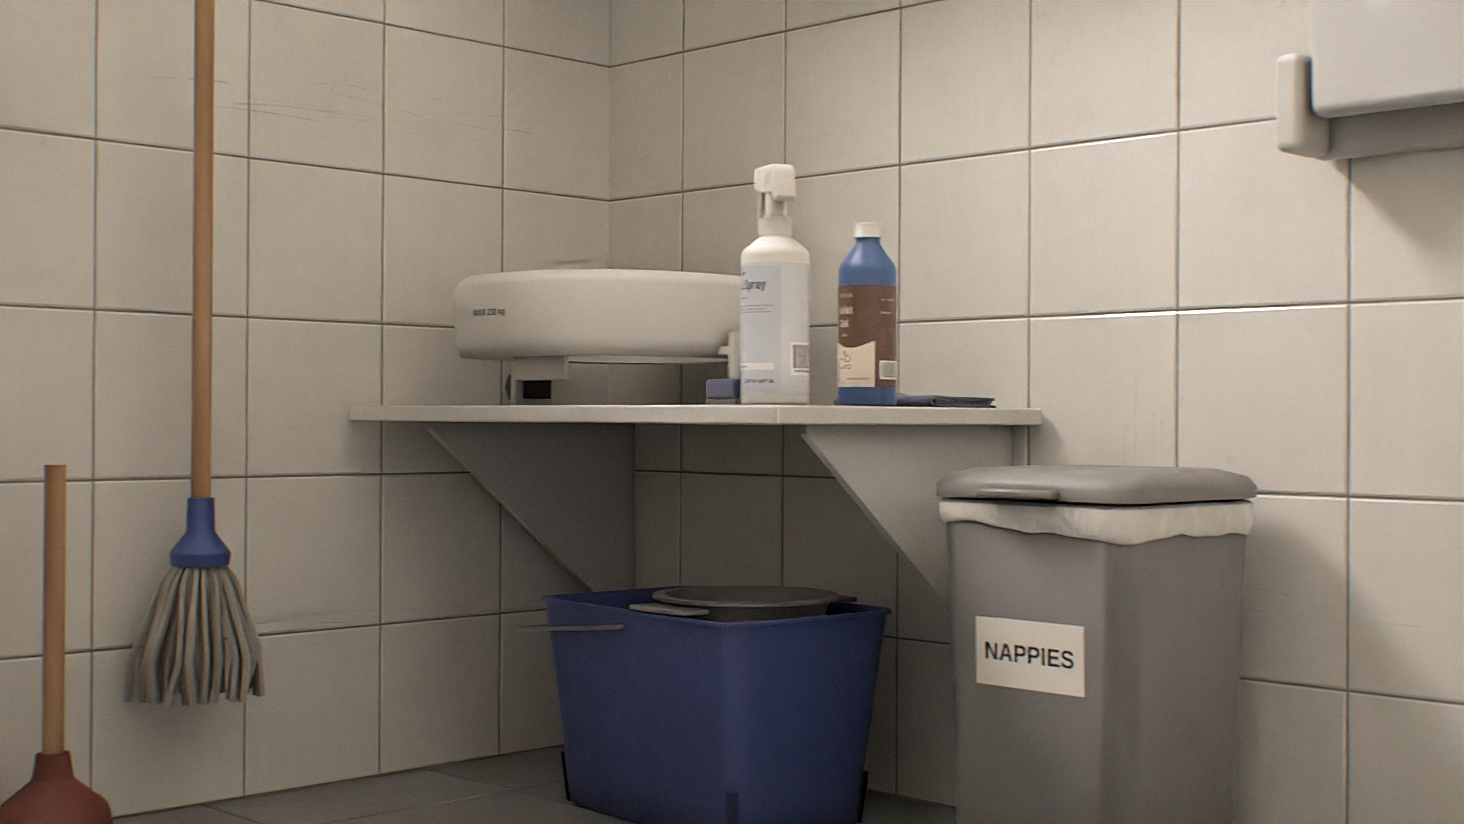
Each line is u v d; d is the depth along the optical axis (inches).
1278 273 75.74
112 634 84.17
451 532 98.06
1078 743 69.56
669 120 102.52
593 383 105.33
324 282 92.33
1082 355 82.65
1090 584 69.00
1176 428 79.22
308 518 91.67
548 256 102.90
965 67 87.55
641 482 103.97
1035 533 70.76
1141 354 80.43
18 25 80.95
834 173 93.64
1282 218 75.63
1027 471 71.74
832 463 76.02
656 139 103.28
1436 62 67.03
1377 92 68.68
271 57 90.13
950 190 88.16
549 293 82.95
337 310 92.88
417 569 96.46
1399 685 71.89
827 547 93.70
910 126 89.97
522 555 101.57
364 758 94.08
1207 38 78.22
